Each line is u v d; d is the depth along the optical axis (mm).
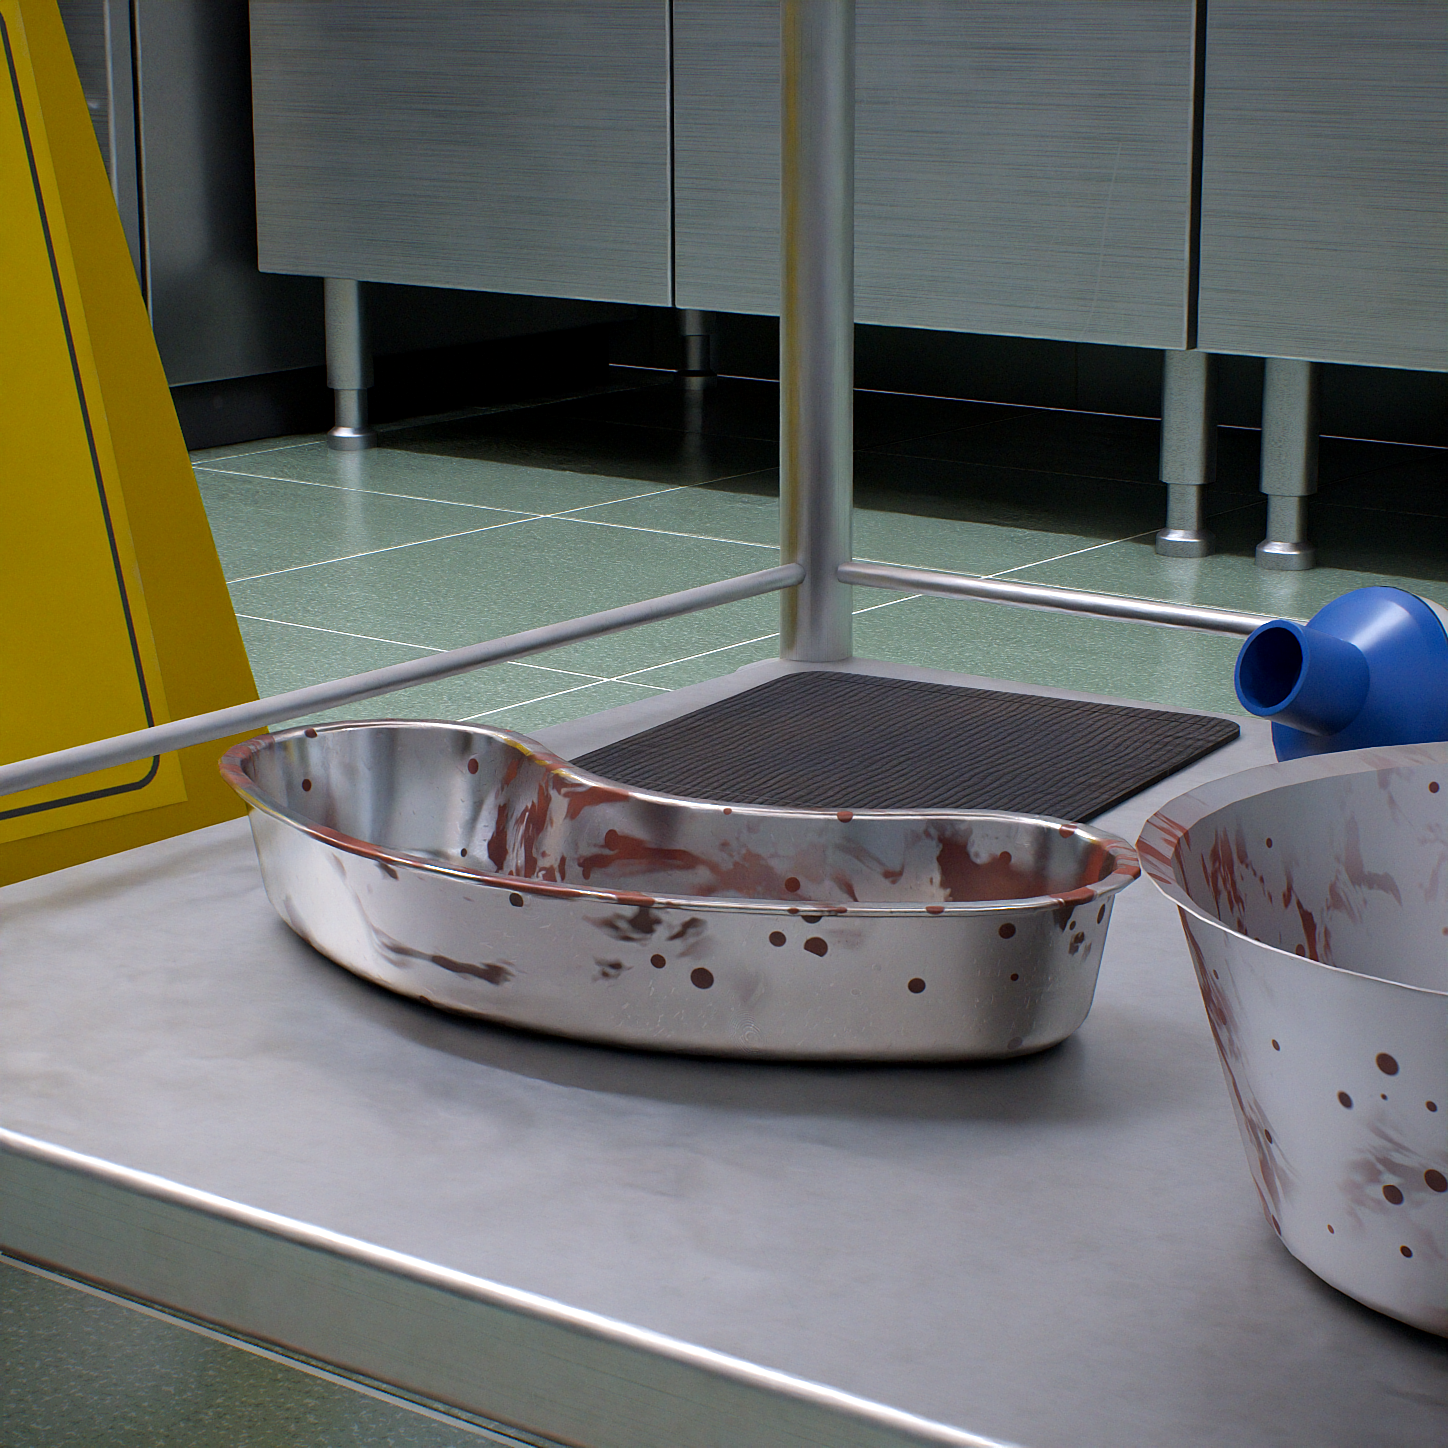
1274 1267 627
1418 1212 575
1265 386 2287
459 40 2609
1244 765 999
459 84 2617
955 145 2342
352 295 2814
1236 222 2216
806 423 1122
